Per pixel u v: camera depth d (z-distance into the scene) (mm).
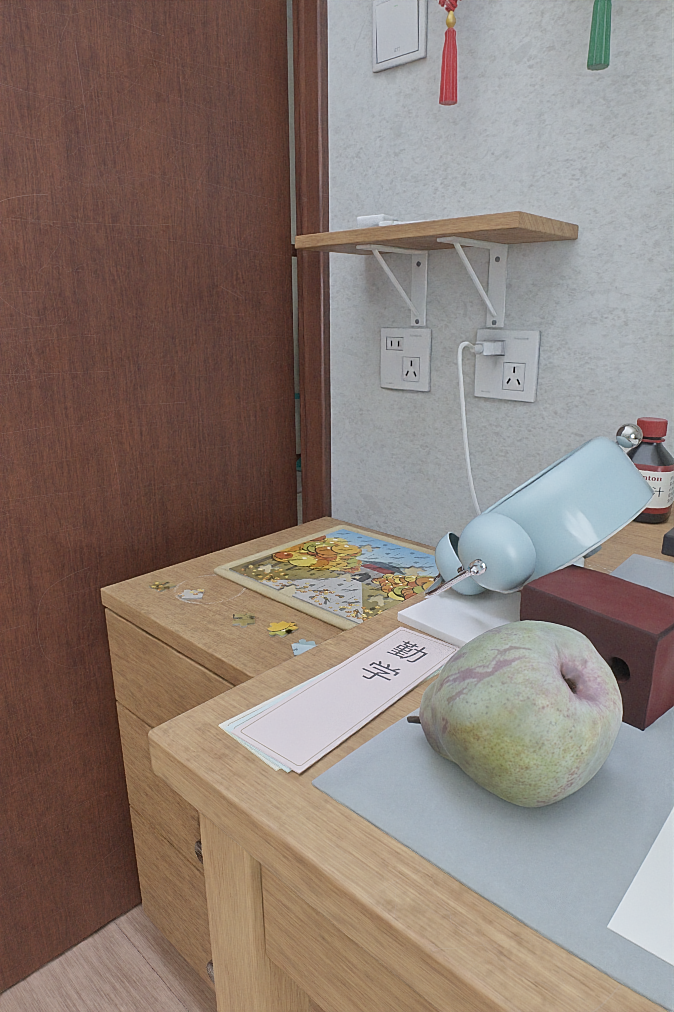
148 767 805
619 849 236
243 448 1030
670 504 614
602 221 703
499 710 233
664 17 620
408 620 416
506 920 211
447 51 732
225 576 816
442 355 880
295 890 248
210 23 850
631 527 603
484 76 758
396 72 837
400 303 910
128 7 772
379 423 981
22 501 801
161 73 818
